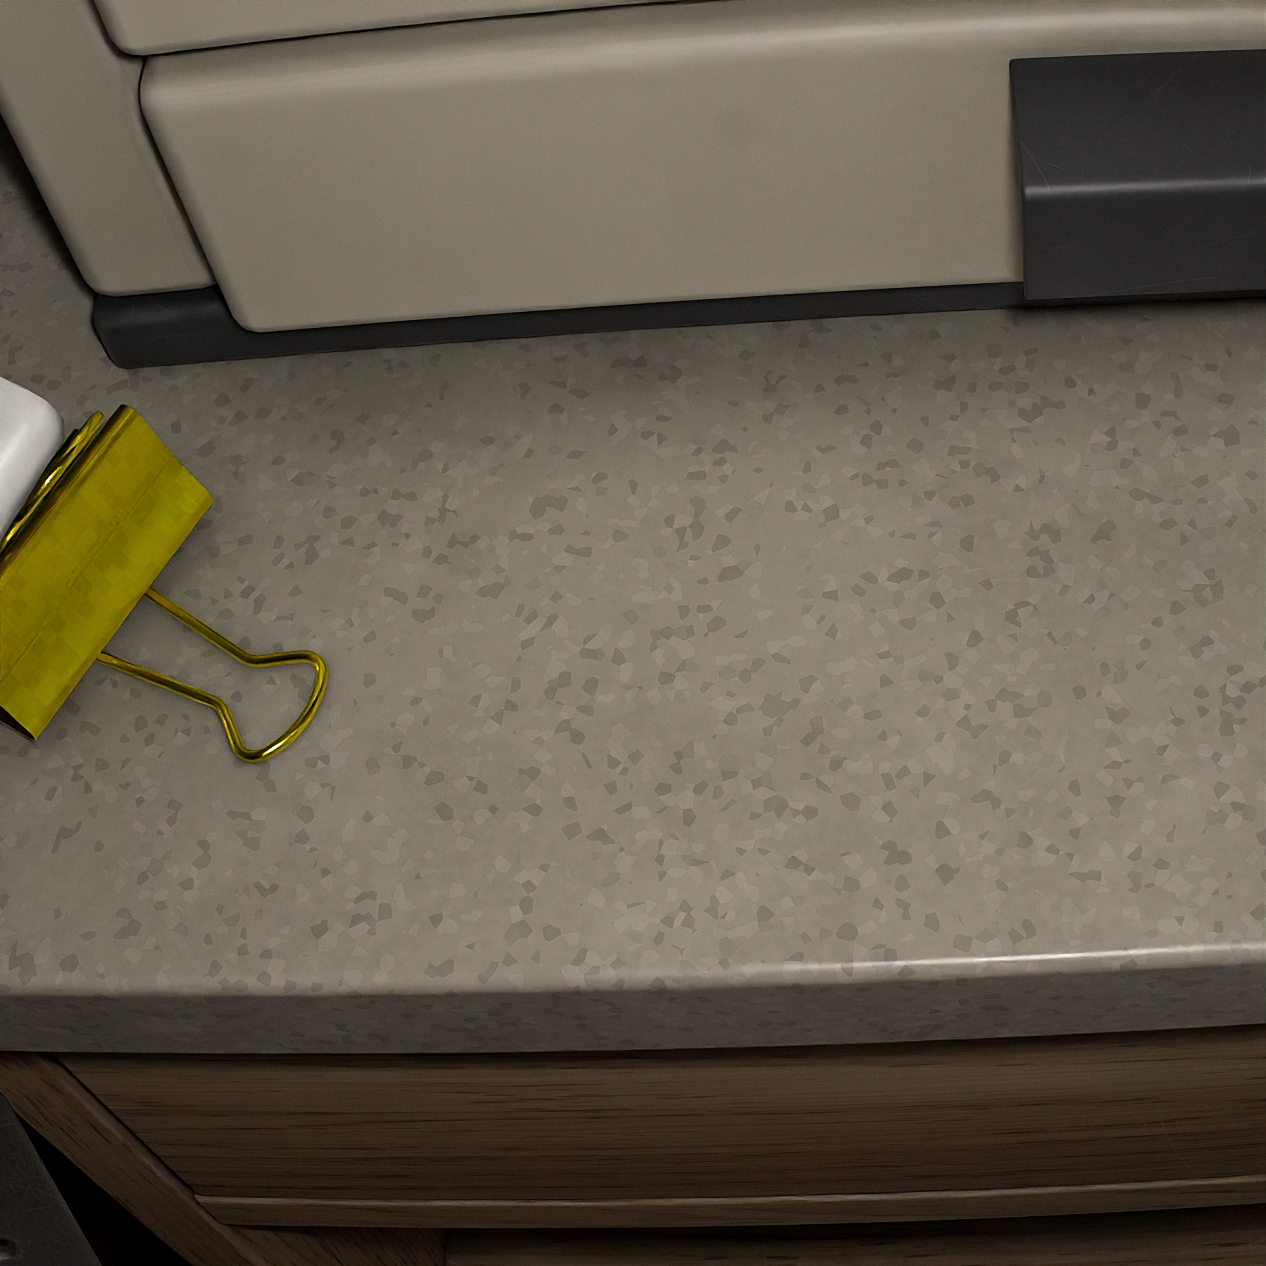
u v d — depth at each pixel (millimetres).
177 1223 513
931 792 345
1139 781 341
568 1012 347
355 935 346
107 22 321
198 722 370
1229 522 362
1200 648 351
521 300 374
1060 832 339
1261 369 376
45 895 357
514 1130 442
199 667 375
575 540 378
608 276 368
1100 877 334
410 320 395
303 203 354
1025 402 379
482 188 351
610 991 339
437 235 361
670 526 376
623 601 370
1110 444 373
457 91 332
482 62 329
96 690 376
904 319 392
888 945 334
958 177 345
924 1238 709
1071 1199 476
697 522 376
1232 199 308
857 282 368
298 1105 435
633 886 344
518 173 348
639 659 364
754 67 327
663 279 369
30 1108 446
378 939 346
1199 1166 457
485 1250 727
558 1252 723
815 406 385
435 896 348
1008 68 325
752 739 354
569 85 331
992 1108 425
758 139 340
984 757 347
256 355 405
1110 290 326
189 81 335
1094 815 340
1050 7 318
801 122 336
